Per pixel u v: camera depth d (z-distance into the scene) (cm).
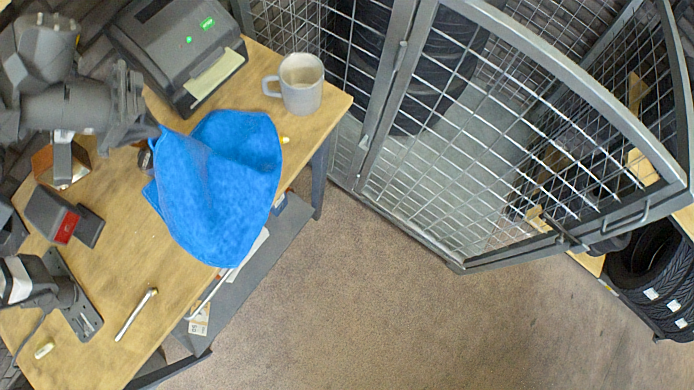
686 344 87.1
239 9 91.4
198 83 59.7
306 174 167.7
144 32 55.1
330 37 173.6
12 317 50.7
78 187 61.8
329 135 79.3
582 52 109.6
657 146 32.4
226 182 56.6
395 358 129.1
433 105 127.5
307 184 165.6
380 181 151.0
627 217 45.4
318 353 133.3
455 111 162.6
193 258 54.9
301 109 61.7
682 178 29.4
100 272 54.5
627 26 82.2
